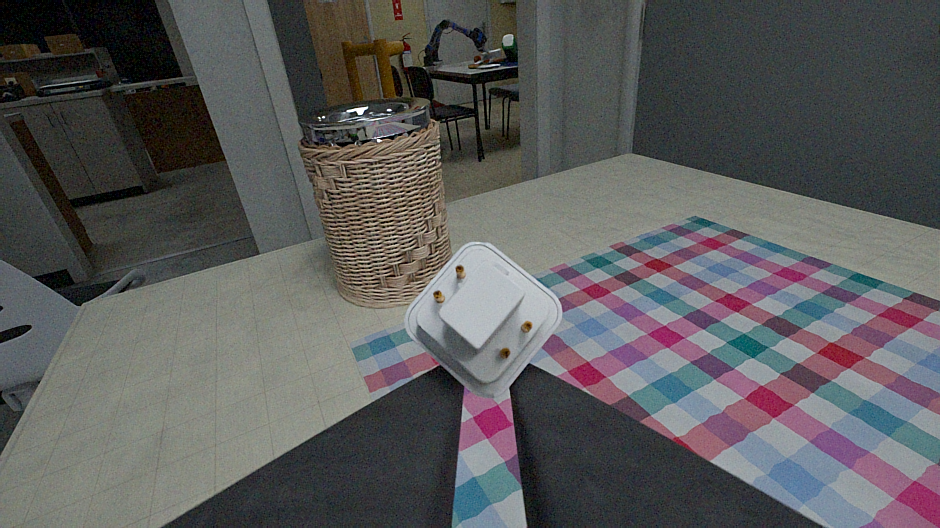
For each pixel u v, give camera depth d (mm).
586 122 1733
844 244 690
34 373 944
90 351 642
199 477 433
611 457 72
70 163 3744
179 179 4442
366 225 599
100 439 490
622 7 1421
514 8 6516
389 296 654
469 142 4569
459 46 6401
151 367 594
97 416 522
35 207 2334
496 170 3633
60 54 5246
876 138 930
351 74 3245
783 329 530
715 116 1242
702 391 462
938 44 809
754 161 1178
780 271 641
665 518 55
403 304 662
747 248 708
